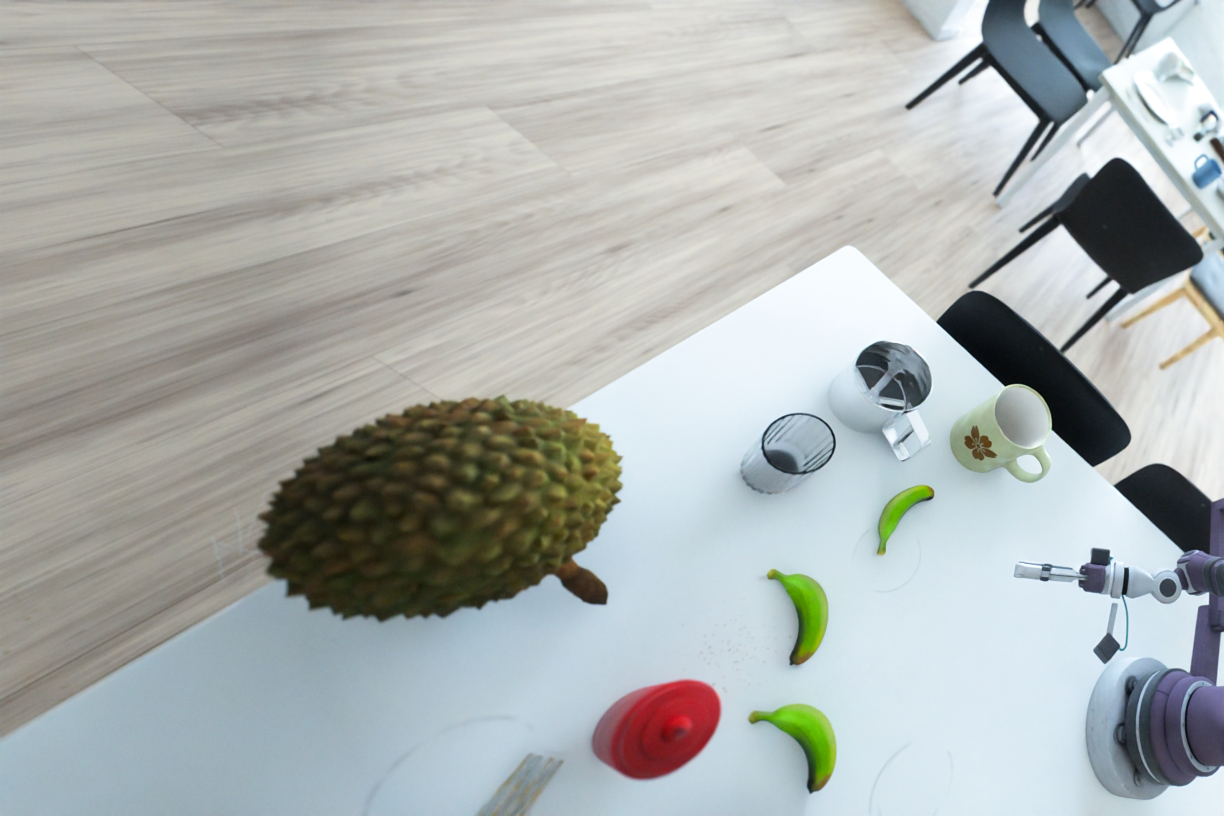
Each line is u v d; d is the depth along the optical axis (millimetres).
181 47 841
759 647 500
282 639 334
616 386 503
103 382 686
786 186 1514
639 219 1209
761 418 581
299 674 333
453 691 371
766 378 602
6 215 685
